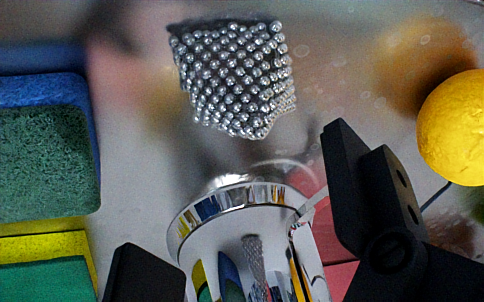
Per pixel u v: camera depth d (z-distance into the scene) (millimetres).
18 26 170
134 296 150
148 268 161
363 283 86
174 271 171
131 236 283
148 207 267
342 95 242
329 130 118
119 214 265
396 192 101
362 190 105
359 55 225
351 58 226
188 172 255
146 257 163
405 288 80
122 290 147
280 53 193
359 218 94
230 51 185
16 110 166
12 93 173
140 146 232
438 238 400
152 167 245
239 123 183
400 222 95
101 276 307
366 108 254
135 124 221
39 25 172
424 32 225
